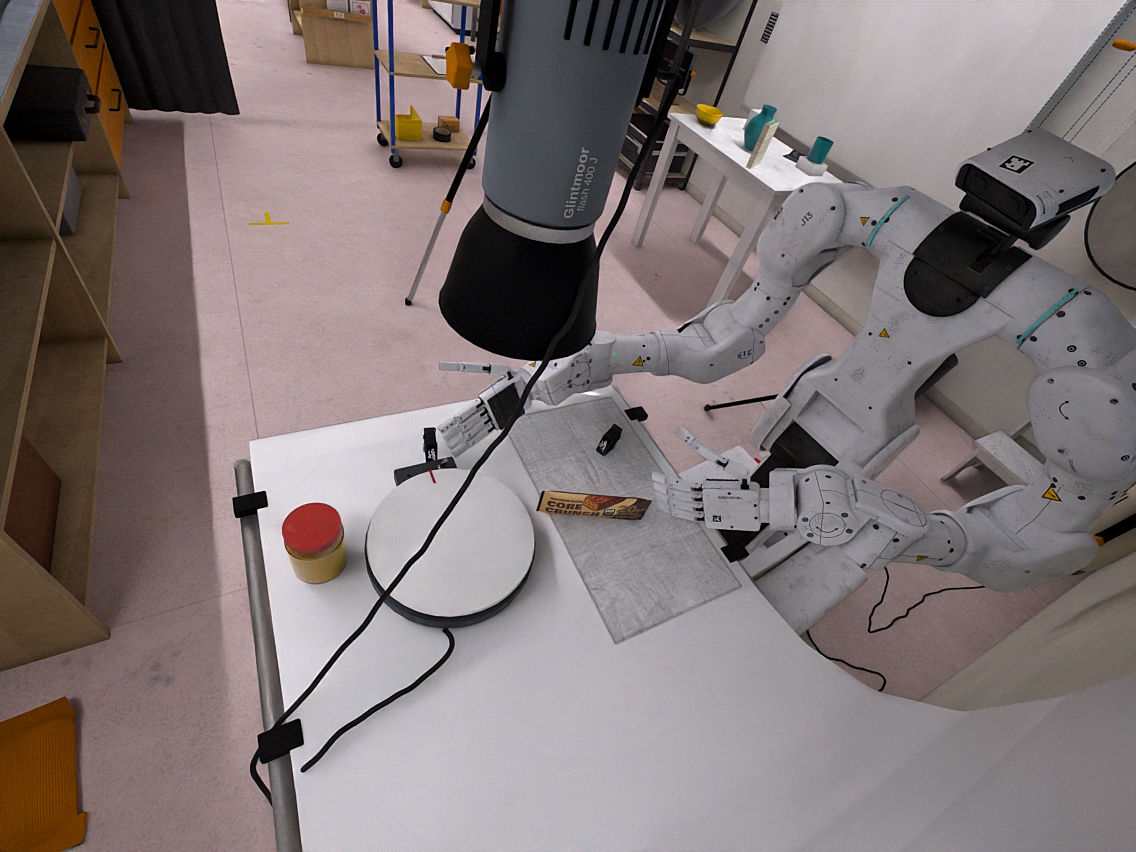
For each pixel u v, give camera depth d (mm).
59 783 1069
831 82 2780
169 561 1432
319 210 2771
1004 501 825
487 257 509
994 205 651
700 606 832
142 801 1100
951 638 1796
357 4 4018
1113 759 345
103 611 1319
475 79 3096
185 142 2953
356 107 3793
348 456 883
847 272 3033
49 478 1336
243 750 1192
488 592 723
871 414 897
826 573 1401
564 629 761
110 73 2667
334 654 614
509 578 743
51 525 1296
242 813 1120
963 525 764
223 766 1165
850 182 895
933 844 377
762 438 1097
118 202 2455
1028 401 697
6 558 972
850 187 846
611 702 698
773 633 812
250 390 1880
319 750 606
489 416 927
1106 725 401
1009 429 2484
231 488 1613
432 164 3426
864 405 902
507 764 625
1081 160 606
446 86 4506
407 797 587
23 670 1205
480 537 777
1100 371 628
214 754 1176
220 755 1177
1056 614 1682
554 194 460
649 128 3800
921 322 775
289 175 2949
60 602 1116
